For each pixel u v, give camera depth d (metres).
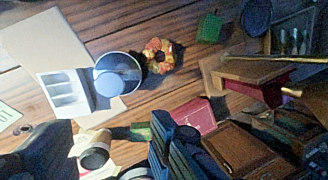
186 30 0.330
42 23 0.252
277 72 0.228
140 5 0.285
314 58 0.178
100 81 0.172
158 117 0.075
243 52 0.377
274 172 1.003
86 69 0.299
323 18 0.434
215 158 1.284
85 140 0.357
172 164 0.054
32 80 0.279
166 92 0.374
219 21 0.302
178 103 0.397
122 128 0.375
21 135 0.309
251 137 1.351
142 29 0.302
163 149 0.065
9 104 0.282
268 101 0.248
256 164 1.101
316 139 1.095
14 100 0.282
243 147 1.285
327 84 0.169
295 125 1.705
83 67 0.296
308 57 0.184
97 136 0.311
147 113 0.380
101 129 0.352
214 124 0.384
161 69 0.319
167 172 0.072
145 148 0.422
